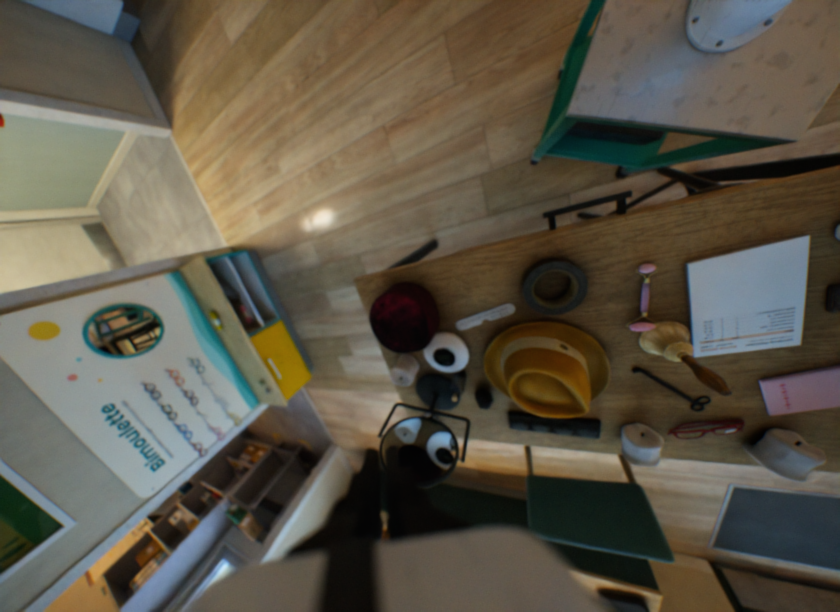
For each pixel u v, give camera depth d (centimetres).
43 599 94.4
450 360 62.3
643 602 118.7
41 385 103.6
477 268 53.1
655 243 39.2
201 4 121.0
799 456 37.9
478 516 177.6
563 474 164.3
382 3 93.7
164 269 155.7
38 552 95.4
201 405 161.0
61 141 161.7
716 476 122.8
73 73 125.6
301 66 116.3
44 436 103.7
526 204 106.0
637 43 35.8
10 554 90.1
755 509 121.2
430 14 89.8
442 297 59.5
